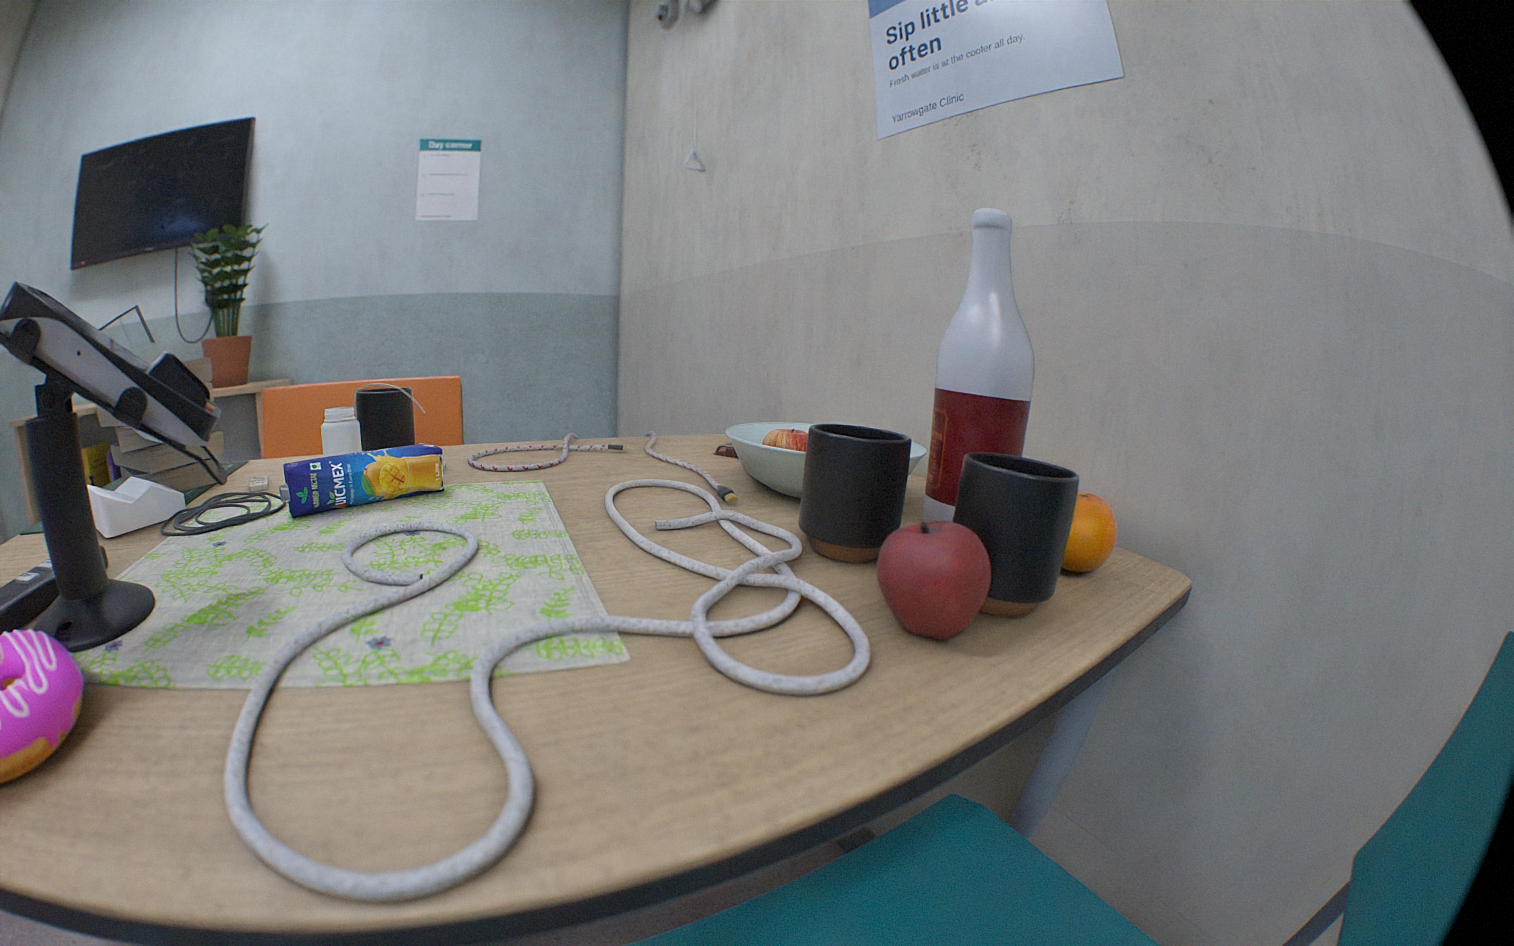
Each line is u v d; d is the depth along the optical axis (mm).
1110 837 401
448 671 243
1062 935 285
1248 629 288
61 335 173
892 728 208
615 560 390
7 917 306
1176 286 338
